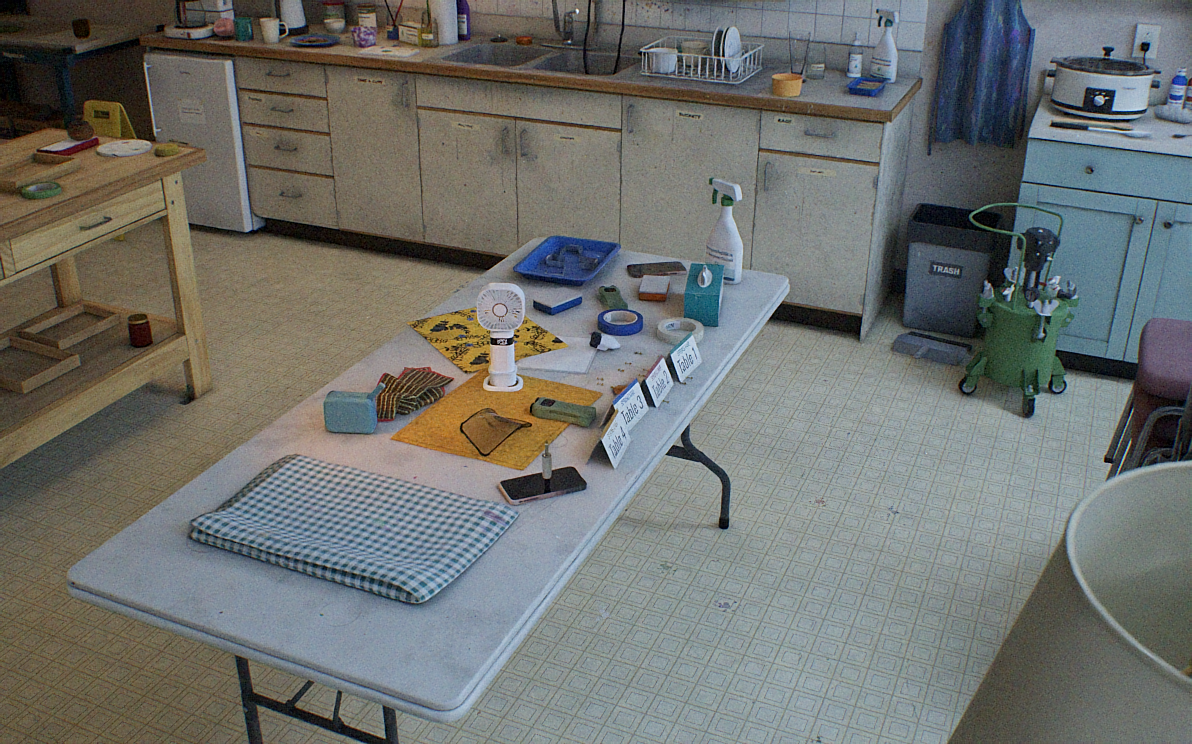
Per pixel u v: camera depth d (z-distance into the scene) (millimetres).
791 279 4558
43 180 3501
